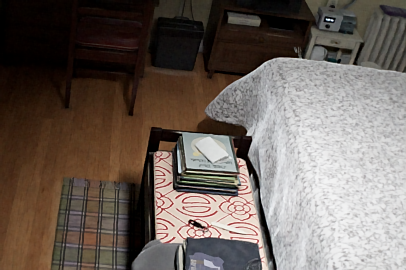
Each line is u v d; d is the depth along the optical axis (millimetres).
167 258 2301
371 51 4705
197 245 2284
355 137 2654
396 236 2161
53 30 4025
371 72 3214
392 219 2237
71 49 3595
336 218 2196
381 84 3130
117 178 3384
